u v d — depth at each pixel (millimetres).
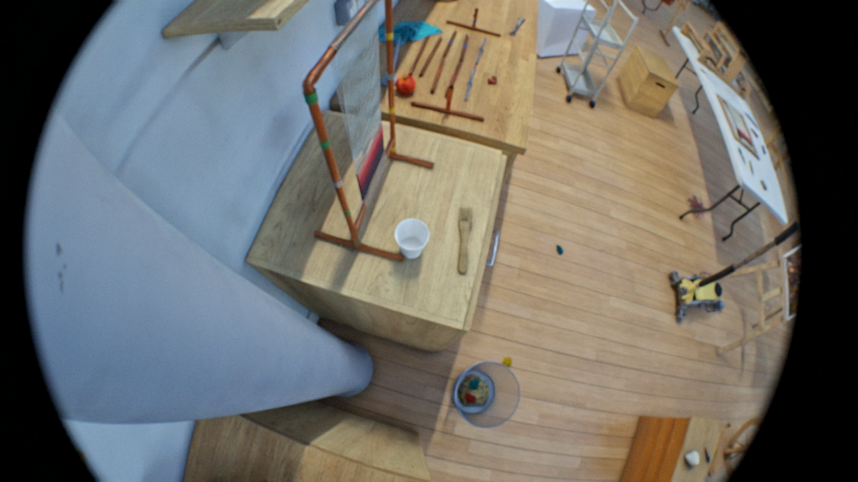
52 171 91
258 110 696
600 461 1332
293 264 831
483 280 1684
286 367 460
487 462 1355
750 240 1852
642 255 1761
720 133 2311
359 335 1568
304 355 544
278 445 699
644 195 1926
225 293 307
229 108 594
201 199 601
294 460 687
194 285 247
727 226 1882
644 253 1767
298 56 768
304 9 694
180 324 215
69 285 106
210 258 321
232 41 480
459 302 806
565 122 2121
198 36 422
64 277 102
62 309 99
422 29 1208
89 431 315
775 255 1816
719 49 1383
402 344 1558
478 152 974
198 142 539
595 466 1324
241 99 621
